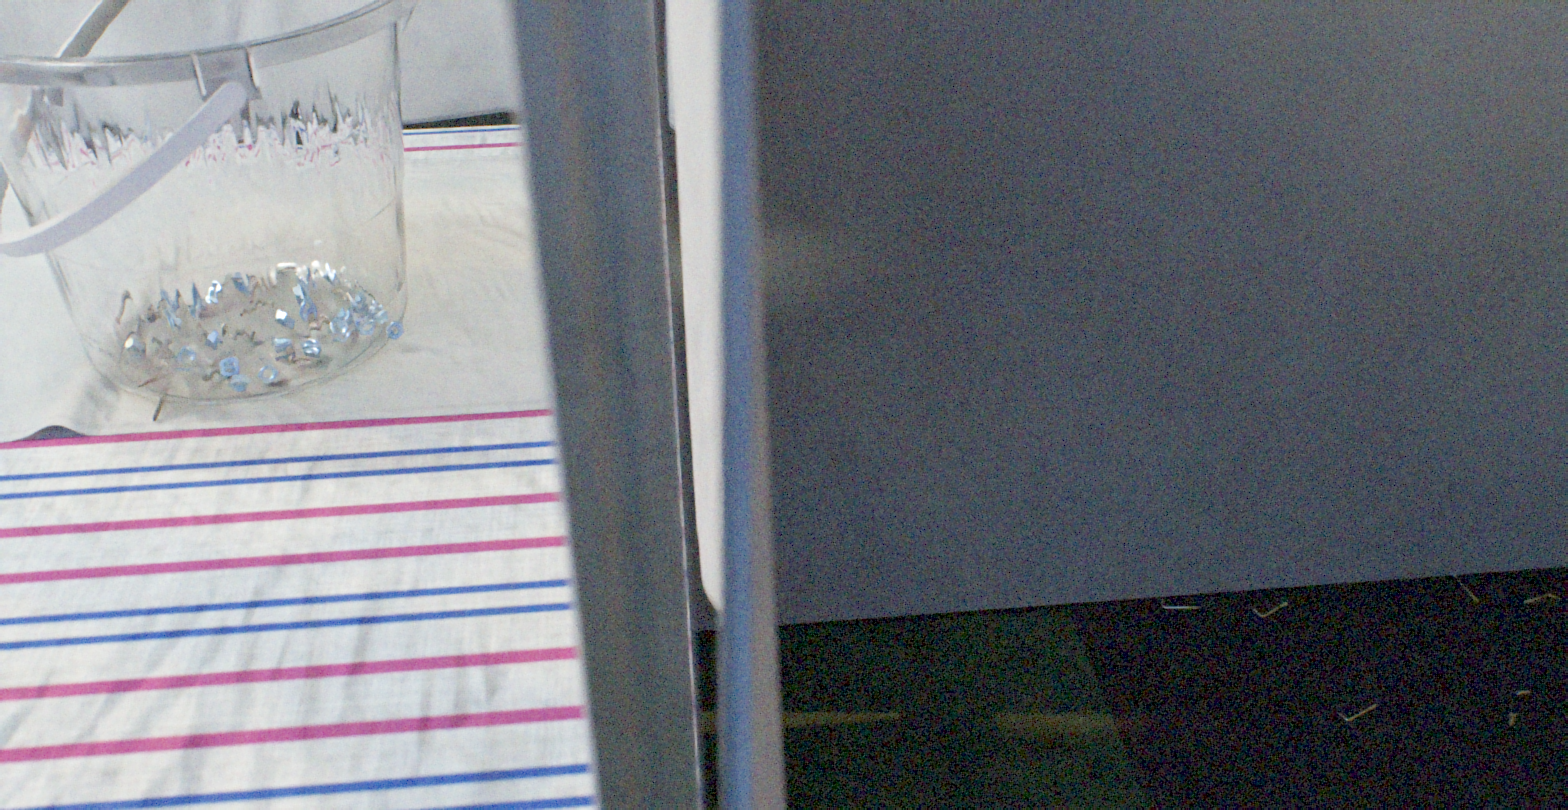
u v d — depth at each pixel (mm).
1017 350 1785
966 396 1812
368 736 759
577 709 774
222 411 1026
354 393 1044
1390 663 1898
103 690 791
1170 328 1790
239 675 799
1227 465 1906
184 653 815
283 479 956
